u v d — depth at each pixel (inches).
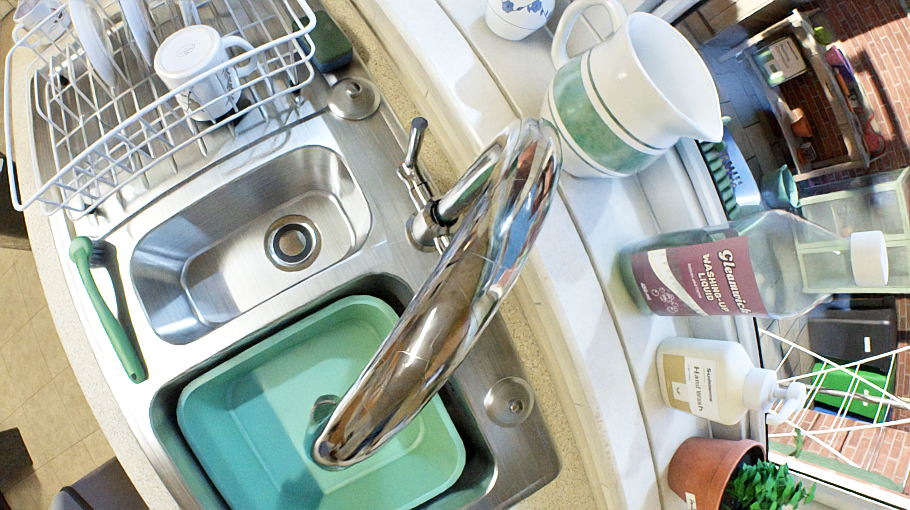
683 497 11.68
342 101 15.40
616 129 7.77
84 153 9.85
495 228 3.71
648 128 7.15
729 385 8.73
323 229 20.84
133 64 13.99
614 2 6.04
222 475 18.26
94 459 47.08
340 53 14.39
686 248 8.44
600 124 8.00
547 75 11.07
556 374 17.62
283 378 22.96
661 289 9.98
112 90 13.12
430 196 14.04
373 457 24.05
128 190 14.67
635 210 11.83
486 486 18.23
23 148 12.98
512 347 17.46
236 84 13.41
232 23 14.70
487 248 3.67
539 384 17.96
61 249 13.95
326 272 16.12
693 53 6.17
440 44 10.47
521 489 18.10
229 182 15.28
